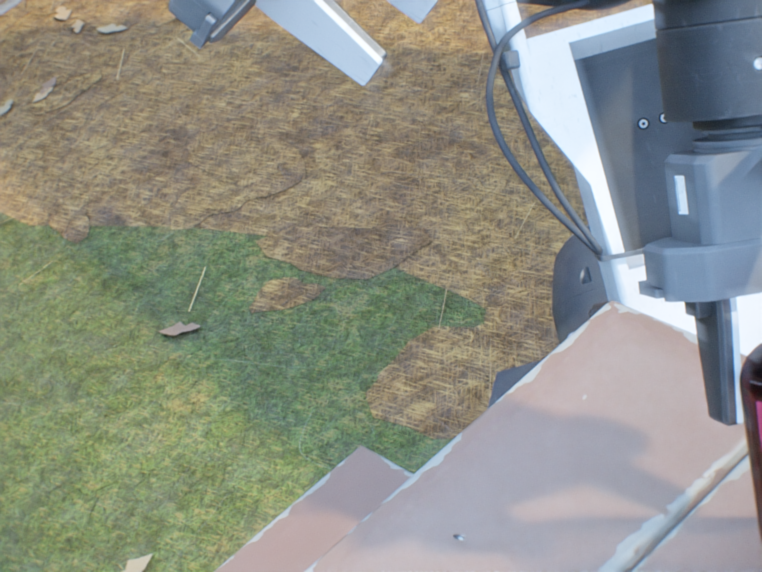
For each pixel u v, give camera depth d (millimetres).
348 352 2231
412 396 2129
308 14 725
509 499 907
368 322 2269
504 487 915
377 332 2248
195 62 2967
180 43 3037
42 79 3064
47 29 3219
